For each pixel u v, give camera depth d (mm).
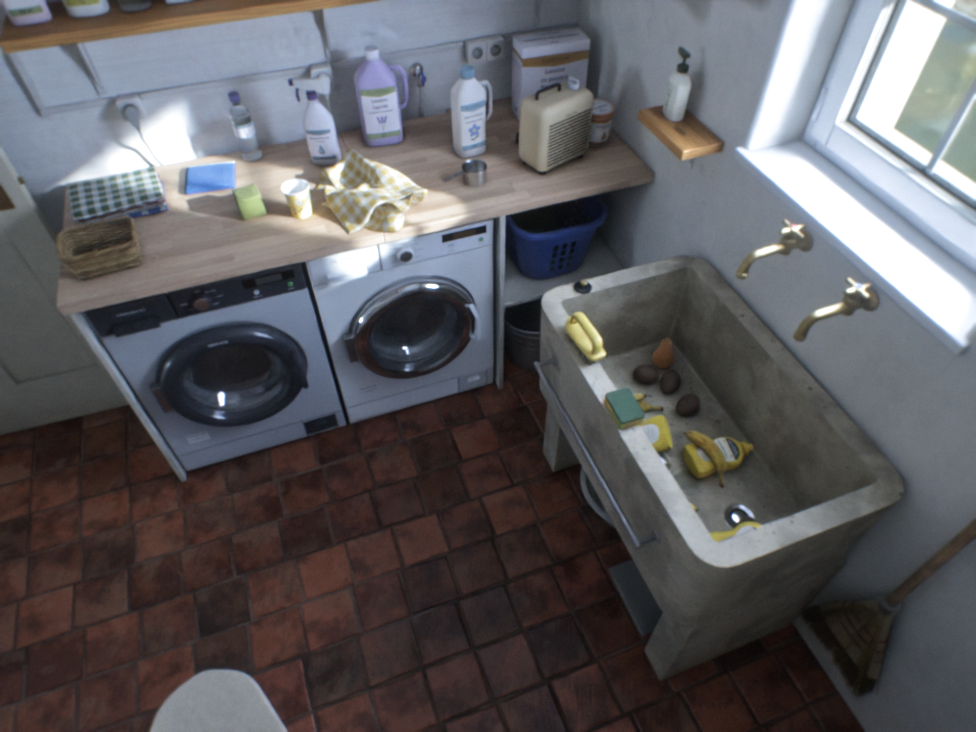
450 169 2140
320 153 2118
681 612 1575
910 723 1703
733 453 1823
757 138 1681
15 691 1957
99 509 2352
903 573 1584
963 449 1336
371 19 2096
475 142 2155
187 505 2364
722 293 1881
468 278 2246
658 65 1962
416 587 2166
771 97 1600
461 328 2361
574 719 1910
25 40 1626
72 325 2306
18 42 1624
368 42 2143
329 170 2052
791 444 1735
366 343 2231
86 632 2075
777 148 1708
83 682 1974
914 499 1490
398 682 1975
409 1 2098
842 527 1435
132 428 2583
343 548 2255
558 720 1908
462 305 2260
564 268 2444
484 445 2532
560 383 1887
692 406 1934
